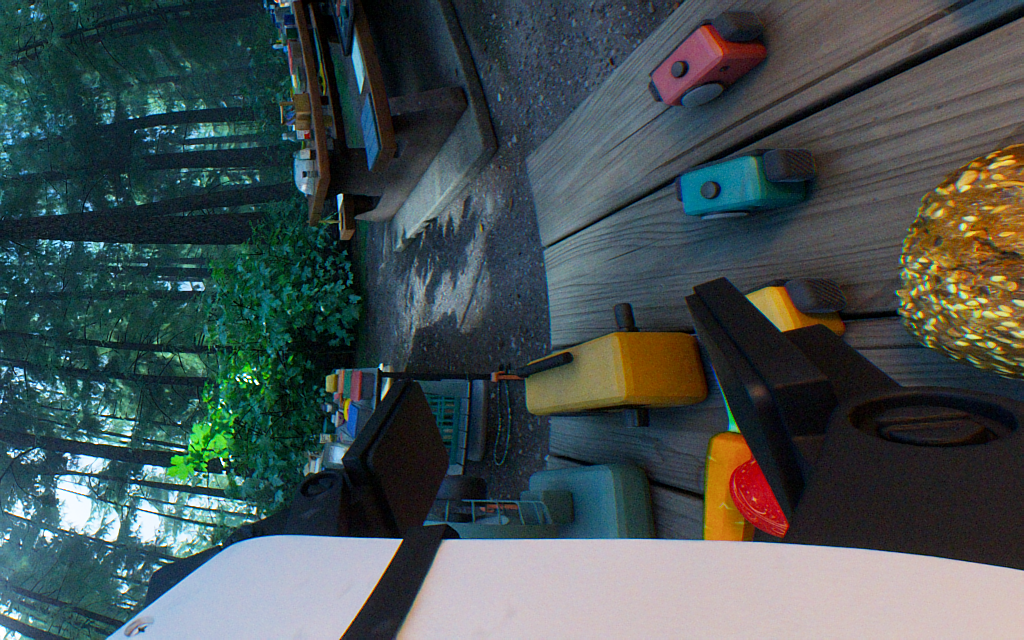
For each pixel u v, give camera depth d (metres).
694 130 0.141
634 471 0.173
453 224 1.937
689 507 0.126
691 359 0.140
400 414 0.082
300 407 5.253
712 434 0.122
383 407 0.088
